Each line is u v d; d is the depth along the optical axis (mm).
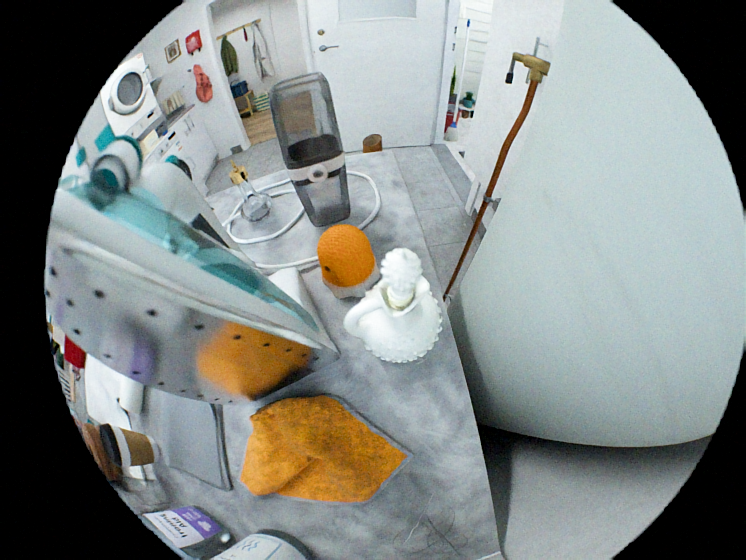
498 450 557
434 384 226
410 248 303
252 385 144
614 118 65
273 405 181
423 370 233
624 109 54
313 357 164
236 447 178
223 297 83
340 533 138
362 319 206
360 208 336
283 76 2462
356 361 237
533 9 225
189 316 61
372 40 992
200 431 174
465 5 1213
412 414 212
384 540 135
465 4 1202
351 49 1034
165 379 73
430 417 210
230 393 133
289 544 107
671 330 59
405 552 125
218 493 138
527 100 247
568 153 116
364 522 148
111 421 120
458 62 2034
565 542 82
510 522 186
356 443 190
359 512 155
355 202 342
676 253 52
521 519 182
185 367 78
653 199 59
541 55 337
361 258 229
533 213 178
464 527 142
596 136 85
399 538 137
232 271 98
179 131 1167
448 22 889
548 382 185
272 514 140
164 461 124
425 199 1594
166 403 173
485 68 597
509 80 245
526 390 228
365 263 238
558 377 168
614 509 81
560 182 133
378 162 393
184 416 178
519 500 242
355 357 239
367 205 339
